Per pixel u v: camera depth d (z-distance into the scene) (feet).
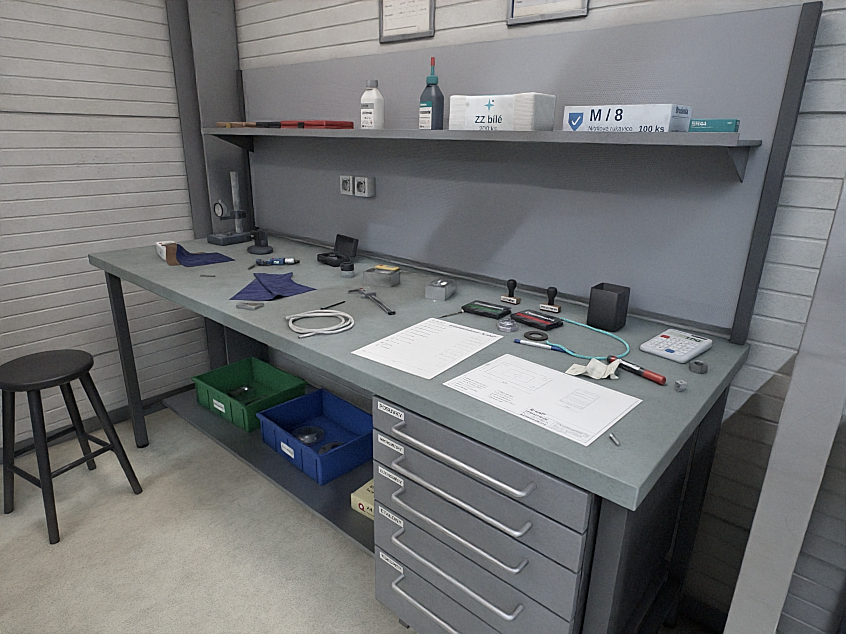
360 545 4.948
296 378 7.375
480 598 3.036
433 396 3.138
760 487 4.296
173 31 7.405
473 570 3.198
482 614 3.238
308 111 6.673
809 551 4.166
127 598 5.065
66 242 7.060
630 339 4.078
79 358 5.979
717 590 4.736
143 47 7.233
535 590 2.900
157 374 8.409
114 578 5.289
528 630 3.008
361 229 6.532
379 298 4.991
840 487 3.926
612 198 4.445
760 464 4.255
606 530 2.663
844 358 1.584
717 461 4.473
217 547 5.704
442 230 5.737
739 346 3.976
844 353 1.581
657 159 4.106
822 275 1.573
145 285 5.571
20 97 6.363
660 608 4.392
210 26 7.174
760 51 3.530
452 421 3.021
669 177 4.080
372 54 5.772
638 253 4.409
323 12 6.291
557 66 4.493
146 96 7.396
